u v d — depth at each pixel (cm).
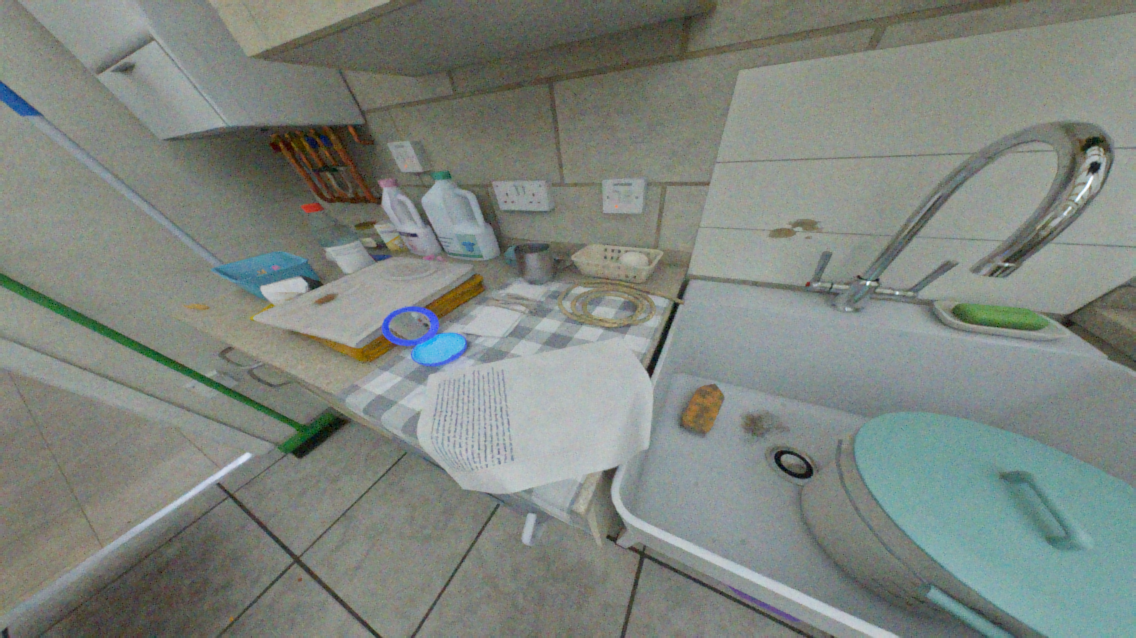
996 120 35.5
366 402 38.1
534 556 82.4
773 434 60.5
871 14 34.0
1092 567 25.1
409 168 76.7
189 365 93.8
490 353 45.1
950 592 28.3
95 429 136.1
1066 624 22.8
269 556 87.4
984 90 34.3
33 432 137.5
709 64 42.3
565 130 57.0
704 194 55.3
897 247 43.7
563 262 72.8
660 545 33.7
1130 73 30.1
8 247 64.7
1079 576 24.7
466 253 78.9
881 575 35.4
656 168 55.4
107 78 59.9
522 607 73.7
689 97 45.9
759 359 63.4
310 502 100.0
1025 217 40.4
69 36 54.7
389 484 103.3
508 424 33.7
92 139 69.8
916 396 54.3
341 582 80.7
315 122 65.6
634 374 38.9
